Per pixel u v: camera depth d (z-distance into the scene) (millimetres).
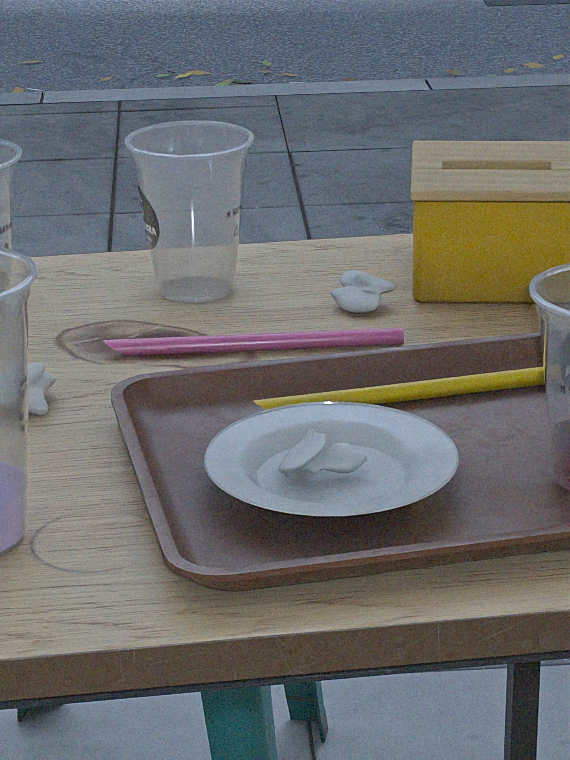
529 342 1236
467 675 2200
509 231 1329
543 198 1315
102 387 1226
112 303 1368
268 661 941
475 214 1325
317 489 1064
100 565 1005
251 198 3908
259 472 1085
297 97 4655
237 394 1195
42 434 1160
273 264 1439
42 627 947
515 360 1234
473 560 997
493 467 1100
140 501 1074
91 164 4150
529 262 1337
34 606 966
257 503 1019
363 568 978
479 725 2105
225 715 1726
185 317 1340
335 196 3908
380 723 2112
